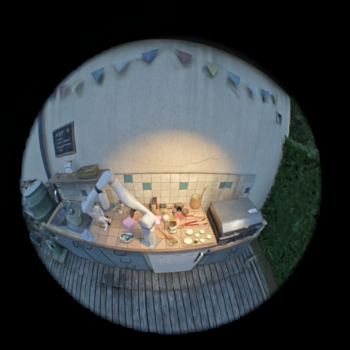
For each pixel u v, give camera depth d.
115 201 1.325
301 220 0.724
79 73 0.407
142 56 0.500
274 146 1.122
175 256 0.967
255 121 0.945
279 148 1.139
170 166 1.192
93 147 0.971
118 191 0.765
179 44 0.417
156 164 1.165
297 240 0.717
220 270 1.330
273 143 1.097
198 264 1.322
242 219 1.029
